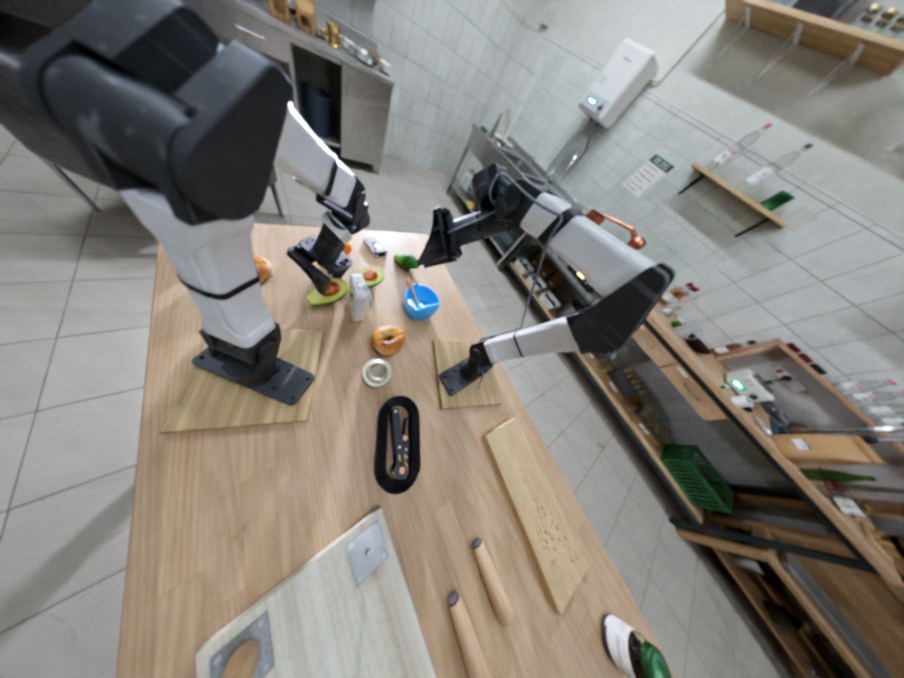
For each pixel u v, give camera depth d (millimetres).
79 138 124
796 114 1272
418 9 2032
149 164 126
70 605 614
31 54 109
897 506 1211
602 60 1930
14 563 613
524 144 2665
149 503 283
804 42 1198
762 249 1449
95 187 1229
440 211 398
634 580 1331
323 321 515
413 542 372
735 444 1711
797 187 1313
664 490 1852
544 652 368
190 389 346
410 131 2899
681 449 1759
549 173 2485
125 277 1068
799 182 1303
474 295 2190
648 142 1789
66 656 578
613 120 1901
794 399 1437
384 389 490
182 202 140
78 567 647
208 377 363
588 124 2099
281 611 272
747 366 1570
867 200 1161
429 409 509
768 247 1430
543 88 2368
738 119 1431
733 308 1594
